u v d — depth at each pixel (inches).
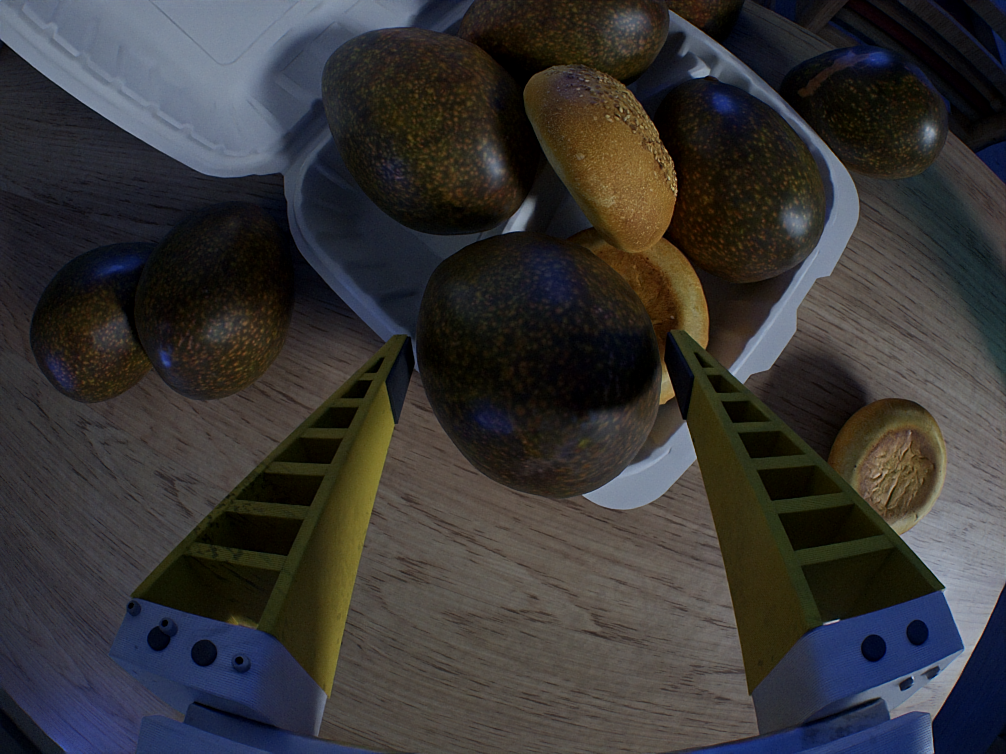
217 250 6.51
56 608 9.51
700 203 6.60
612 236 6.17
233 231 6.82
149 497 9.30
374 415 4.44
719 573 8.91
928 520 8.71
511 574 9.04
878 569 2.64
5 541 9.59
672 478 7.64
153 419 9.27
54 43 3.12
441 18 7.69
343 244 8.21
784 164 5.86
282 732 2.11
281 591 2.61
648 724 8.97
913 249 8.69
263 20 6.26
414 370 9.07
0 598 9.67
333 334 9.11
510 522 9.03
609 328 4.86
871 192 8.72
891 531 2.60
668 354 5.41
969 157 8.54
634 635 8.97
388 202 6.56
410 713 9.14
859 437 7.61
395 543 9.11
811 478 3.38
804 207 6.02
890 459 7.43
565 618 9.01
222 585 2.99
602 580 8.99
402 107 5.67
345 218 8.66
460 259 5.92
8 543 9.58
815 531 3.07
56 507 9.44
